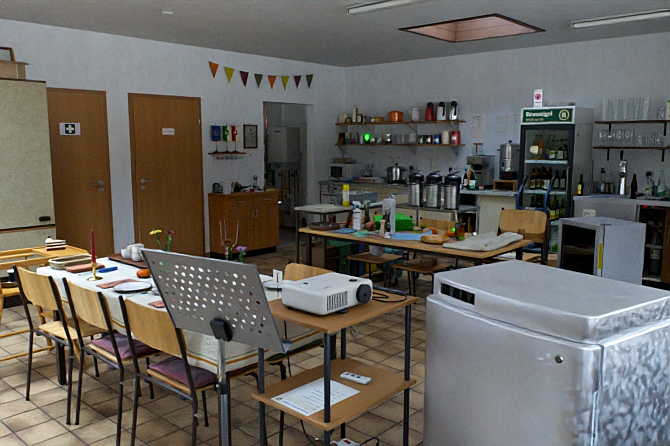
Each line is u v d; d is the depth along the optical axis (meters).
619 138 6.534
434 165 8.192
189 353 2.450
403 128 8.482
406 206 5.868
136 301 2.792
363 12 4.893
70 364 3.098
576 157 6.362
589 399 1.802
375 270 6.272
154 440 2.947
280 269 6.881
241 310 1.774
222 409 1.912
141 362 3.985
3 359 3.496
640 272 4.688
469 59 7.667
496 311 2.045
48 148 5.348
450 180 5.610
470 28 6.520
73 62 6.011
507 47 7.130
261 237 7.655
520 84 7.238
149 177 6.741
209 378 2.562
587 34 6.260
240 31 6.107
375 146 8.861
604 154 6.659
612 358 1.836
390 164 8.705
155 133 6.746
